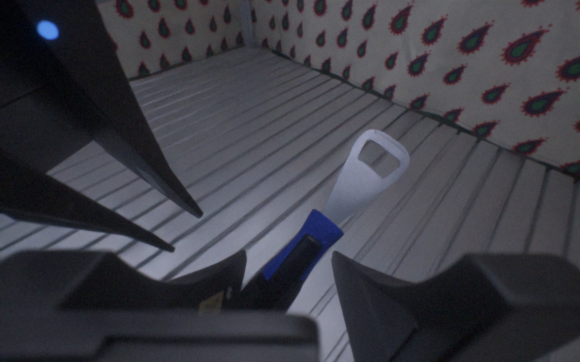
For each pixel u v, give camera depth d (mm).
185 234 347
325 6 604
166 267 307
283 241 333
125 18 598
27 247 325
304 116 557
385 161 448
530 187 405
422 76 518
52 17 60
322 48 687
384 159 452
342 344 261
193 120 540
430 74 506
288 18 720
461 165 458
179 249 324
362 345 94
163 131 510
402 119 547
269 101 600
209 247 339
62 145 111
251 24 821
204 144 487
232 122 535
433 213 368
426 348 53
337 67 696
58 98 93
